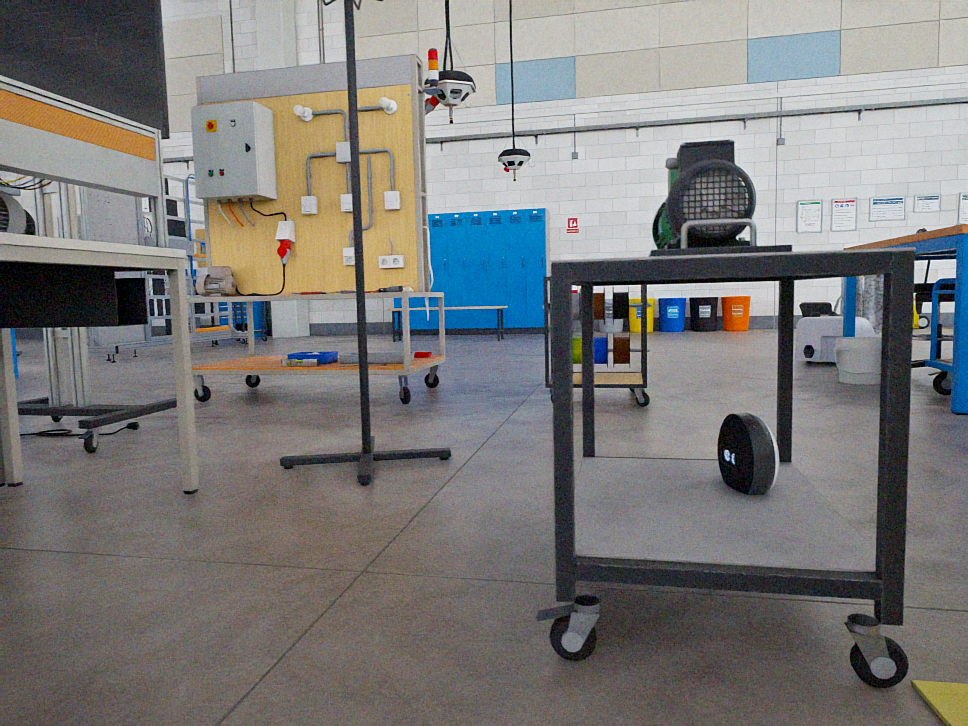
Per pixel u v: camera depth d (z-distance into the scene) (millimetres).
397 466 2390
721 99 9751
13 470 2235
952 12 9056
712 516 1265
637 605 1284
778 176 9724
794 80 9565
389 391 4318
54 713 989
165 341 8129
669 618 1230
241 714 976
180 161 11654
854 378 4121
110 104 2701
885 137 9392
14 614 1312
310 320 11457
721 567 1041
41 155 1589
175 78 11526
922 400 3484
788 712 949
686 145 1177
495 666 1085
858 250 946
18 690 1051
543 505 1907
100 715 982
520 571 1456
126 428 3255
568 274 1033
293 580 1438
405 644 1161
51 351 3062
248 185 3905
